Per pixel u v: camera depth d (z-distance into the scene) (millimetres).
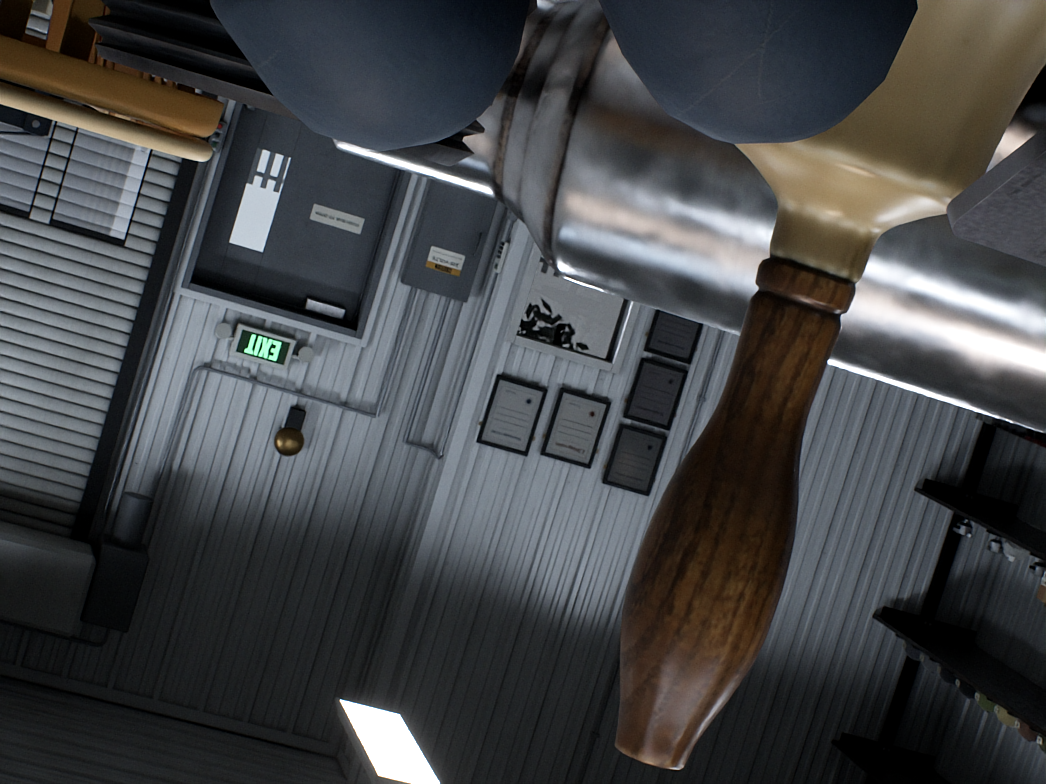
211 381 13951
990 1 398
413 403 14211
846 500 14365
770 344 422
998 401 724
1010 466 14540
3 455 13707
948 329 710
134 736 13595
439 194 13912
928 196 410
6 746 12663
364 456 14199
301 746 14363
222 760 13651
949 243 701
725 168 715
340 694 14386
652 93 118
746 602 421
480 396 13822
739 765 14483
